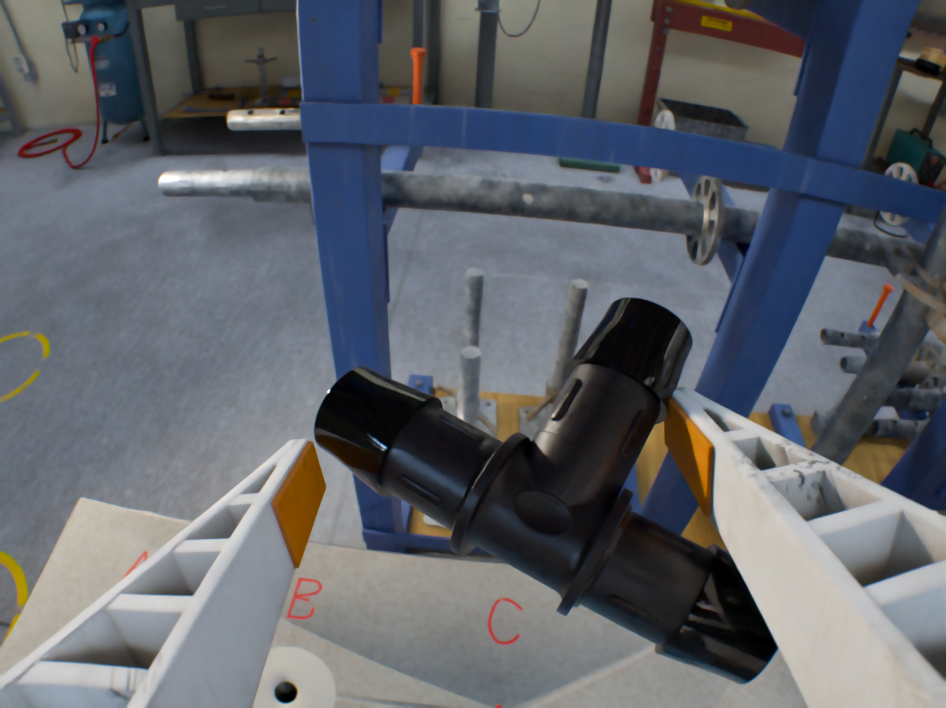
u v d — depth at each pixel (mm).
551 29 2799
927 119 2699
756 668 80
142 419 1430
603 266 2099
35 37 2789
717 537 1231
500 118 511
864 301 2079
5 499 1178
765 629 81
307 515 102
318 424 109
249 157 2701
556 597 398
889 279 2239
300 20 461
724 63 2815
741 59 2784
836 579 52
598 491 98
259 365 1616
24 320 1700
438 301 1884
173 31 2822
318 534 1233
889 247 521
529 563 95
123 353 1614
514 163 2741
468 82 3032
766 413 1532
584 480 97
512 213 725
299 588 390
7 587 1012
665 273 2095
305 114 516
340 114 515
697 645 83
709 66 2839
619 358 105
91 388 1495
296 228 2189
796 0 533
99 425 1397
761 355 687
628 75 2932
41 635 327
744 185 2799
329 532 1239
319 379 1591
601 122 506
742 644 81
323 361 1645
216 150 2774
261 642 75
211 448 1383
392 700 335
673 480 887
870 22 410
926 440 857
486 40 2596
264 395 1532
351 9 454
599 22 2517
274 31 2851
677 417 103
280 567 88
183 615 61
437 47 2834
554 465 99
